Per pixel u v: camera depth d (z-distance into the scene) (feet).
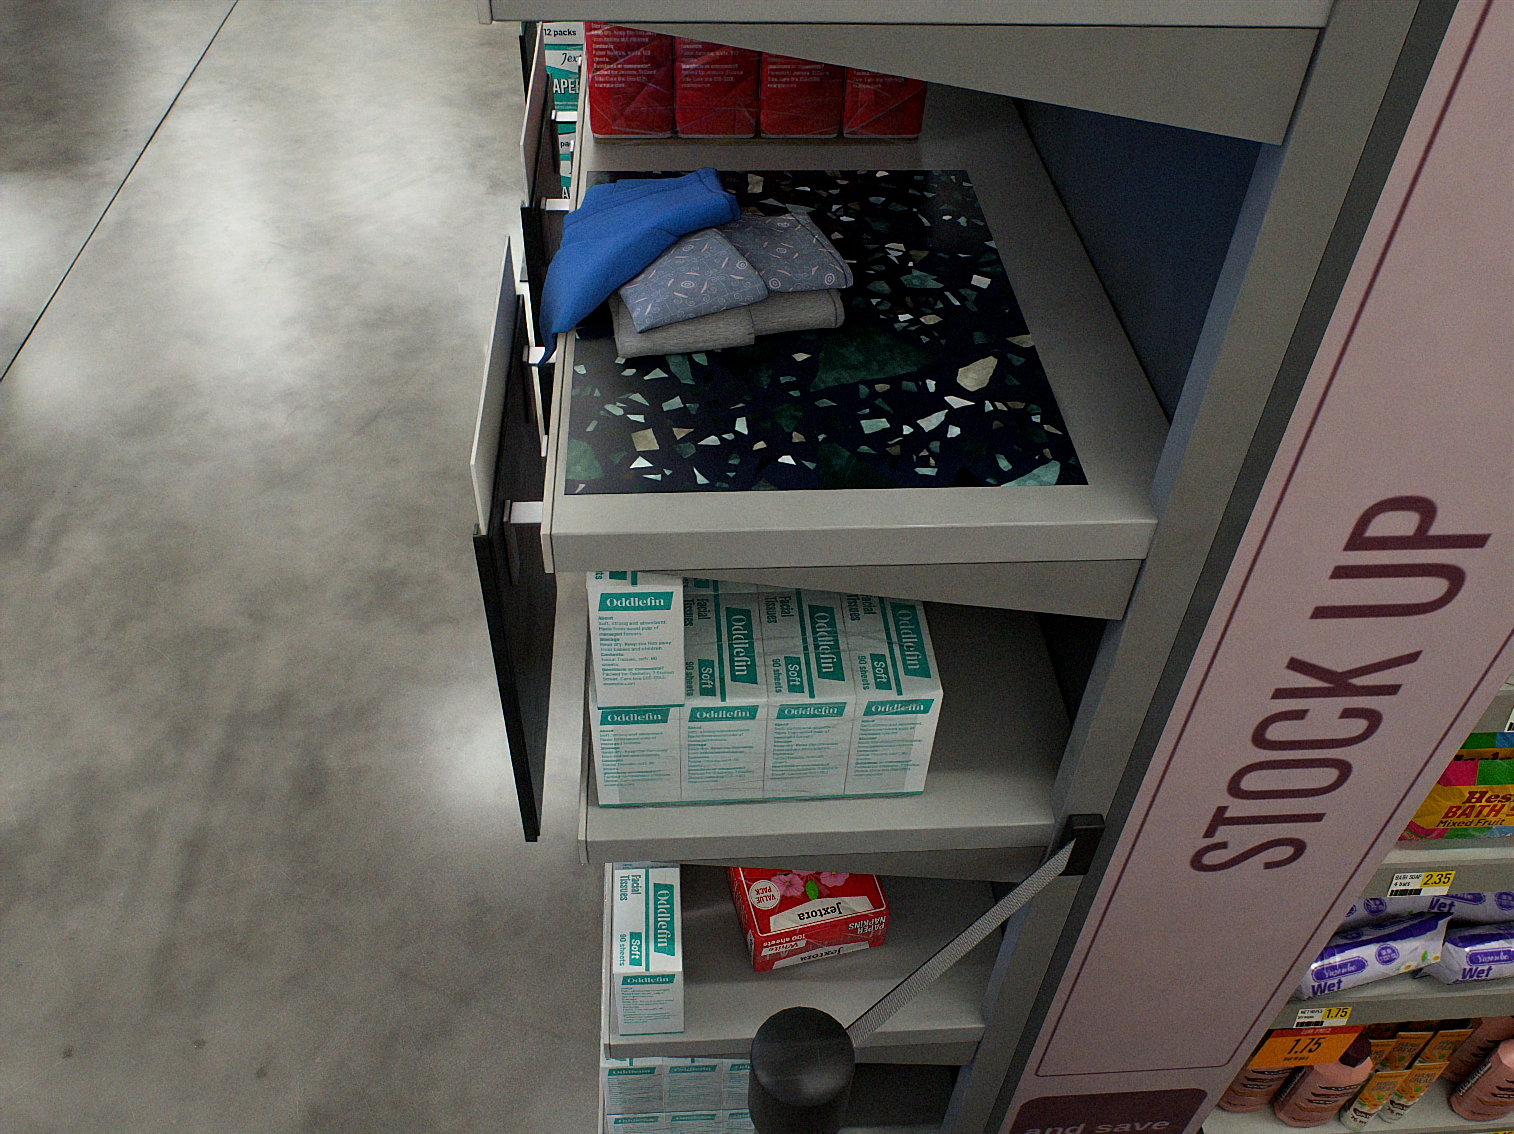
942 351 3.178
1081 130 3.597
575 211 3.517
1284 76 2.055
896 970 4.552
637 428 2.915
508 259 3.372
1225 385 2.476
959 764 3.679
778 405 2.995
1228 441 2.578
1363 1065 5.133
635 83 3.804
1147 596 2.889
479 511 2.803
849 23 1.958
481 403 2.863
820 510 2.733
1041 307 3.345
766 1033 2.971
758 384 3.053
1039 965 4.095
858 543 2.731
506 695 3.215
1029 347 3.203
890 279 3.417
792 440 2.901
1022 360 3.160
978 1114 4.917
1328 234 2.251
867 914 4.436
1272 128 2.118
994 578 2.837
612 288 3.212
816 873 4.540
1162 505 2.717
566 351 3.134
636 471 2.804
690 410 2.970
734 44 1.962
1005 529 2.730
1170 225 2.979
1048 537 2.755
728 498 2.752
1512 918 4.873
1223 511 2.717
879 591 2.842
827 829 3.503
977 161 3.941
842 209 3.687
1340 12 1.971
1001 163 3.936
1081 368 3.148
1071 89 2.048
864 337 3.212
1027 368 3.136
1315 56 2.032
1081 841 3.496
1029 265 3.498
